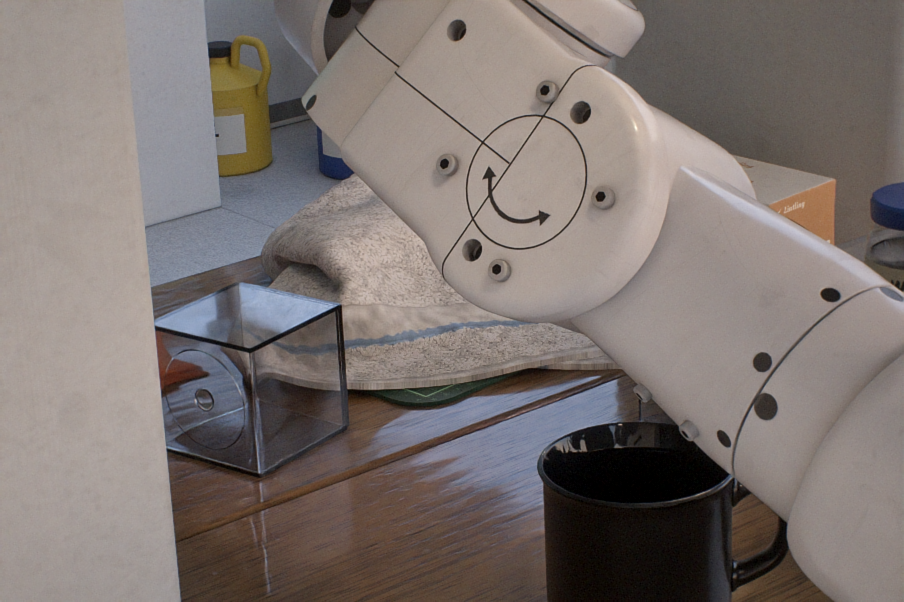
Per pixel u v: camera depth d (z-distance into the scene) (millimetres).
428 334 1345
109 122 635
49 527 660
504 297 676
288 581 1100
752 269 660
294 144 4444
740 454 660
